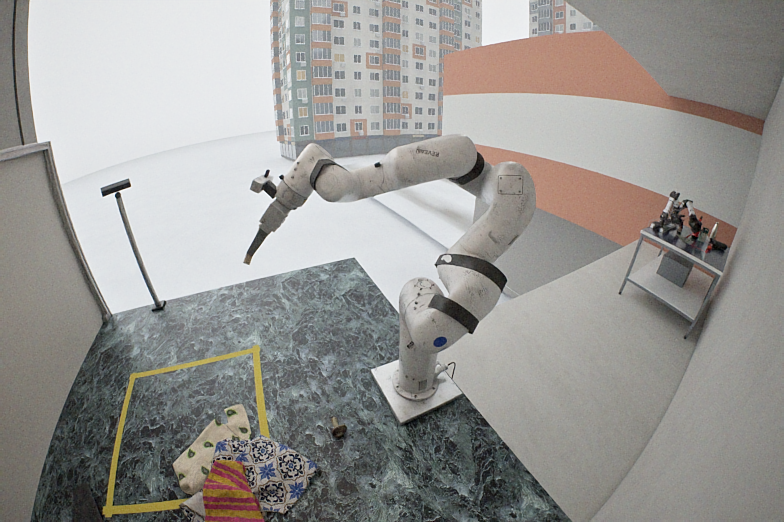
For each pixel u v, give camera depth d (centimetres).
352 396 69.6
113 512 30.4
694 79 167.9
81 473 34.3
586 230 680.0
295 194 57.4
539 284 887.3
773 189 70.7
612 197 441.2
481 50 629.0
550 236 806.7
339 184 52.7
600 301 245.1
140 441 48.6
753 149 168.1
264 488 43.8
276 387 70.9
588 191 489.6
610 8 120.7
